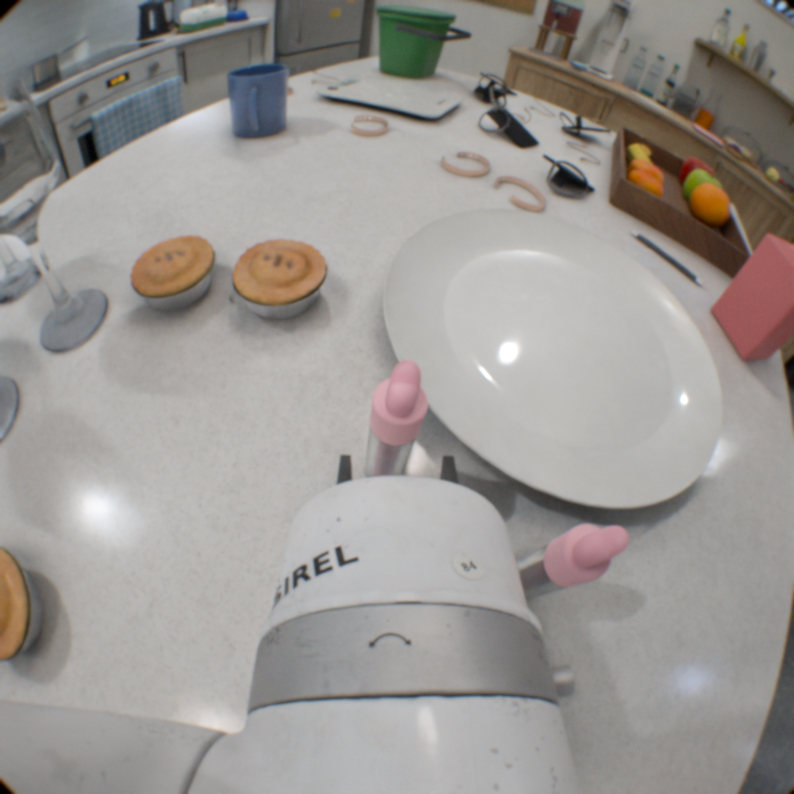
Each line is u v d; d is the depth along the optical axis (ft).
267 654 0.255
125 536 0.645
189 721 0.491
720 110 4.533
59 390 0.776
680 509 0.828
